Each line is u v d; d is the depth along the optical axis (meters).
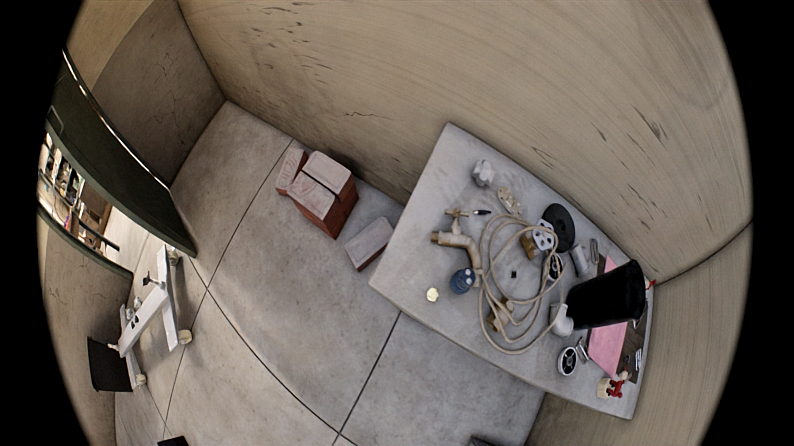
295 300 1.029
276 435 0.779
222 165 1.318
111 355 0.492
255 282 1.052
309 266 1.089
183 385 0.784
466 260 0.472
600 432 0.374
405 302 0.444
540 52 0.320
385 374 0.921
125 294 0.871
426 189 0.529
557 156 0.459
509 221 0.495
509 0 0.284
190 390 0.784
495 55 0.387
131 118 0.703
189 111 1.240
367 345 0.966
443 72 0.495
